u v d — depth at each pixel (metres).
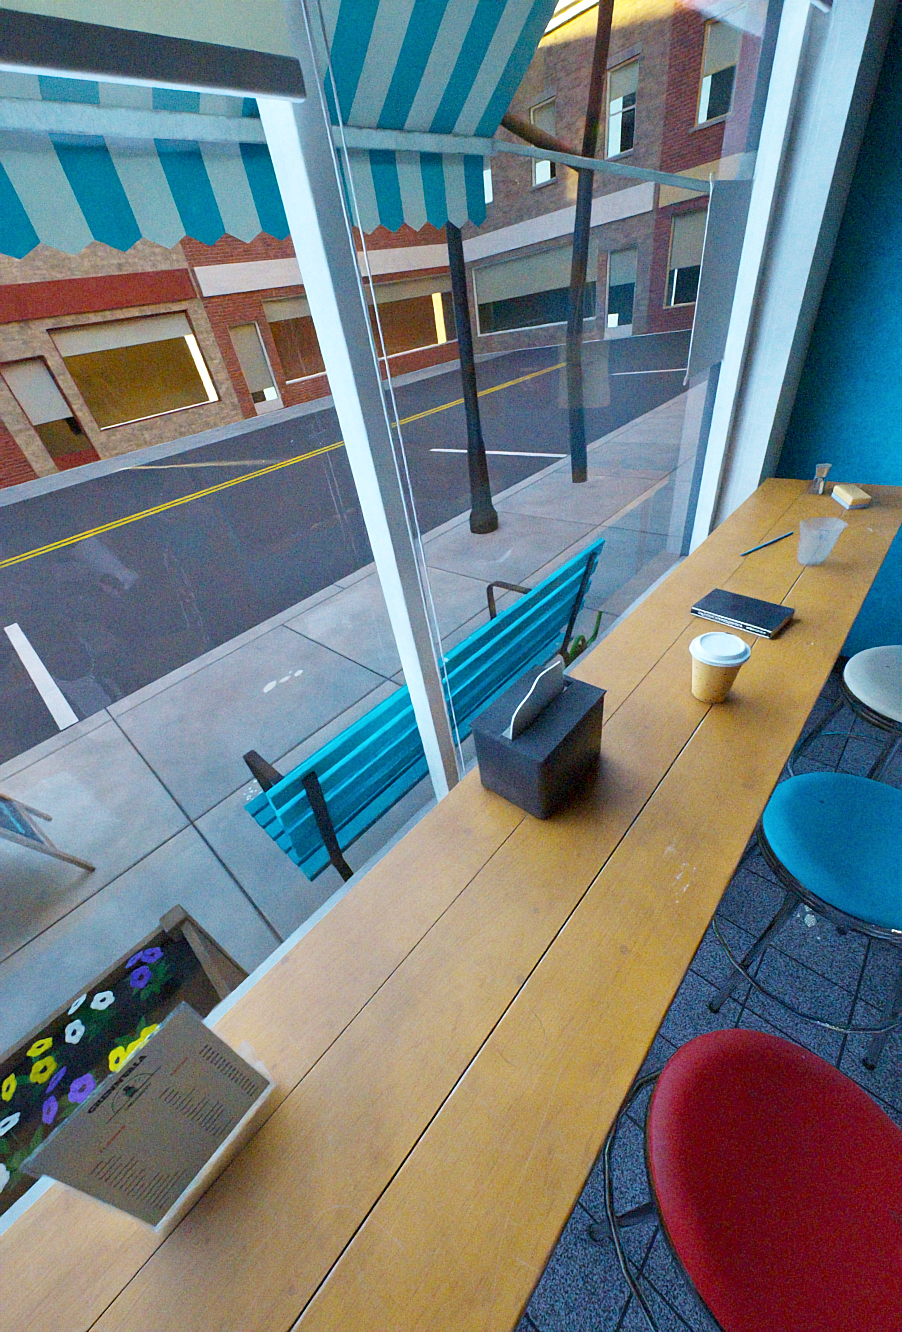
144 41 0.360
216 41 0.394
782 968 1.330
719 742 0.838
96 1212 0.491
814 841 0.942
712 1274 0.564
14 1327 0.439
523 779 0.736
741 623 1.069
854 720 1.963
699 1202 0.605
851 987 1.272
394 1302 0.416
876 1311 0.524
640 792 0.783
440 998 0.595
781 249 1.434
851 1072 1.144
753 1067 0.696
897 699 1.191
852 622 1.037
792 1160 0.620
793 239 1.381
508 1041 0.549
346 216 0.499
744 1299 0.544
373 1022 0.586
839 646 0.983
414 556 0.732
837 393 1.695
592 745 0.809
